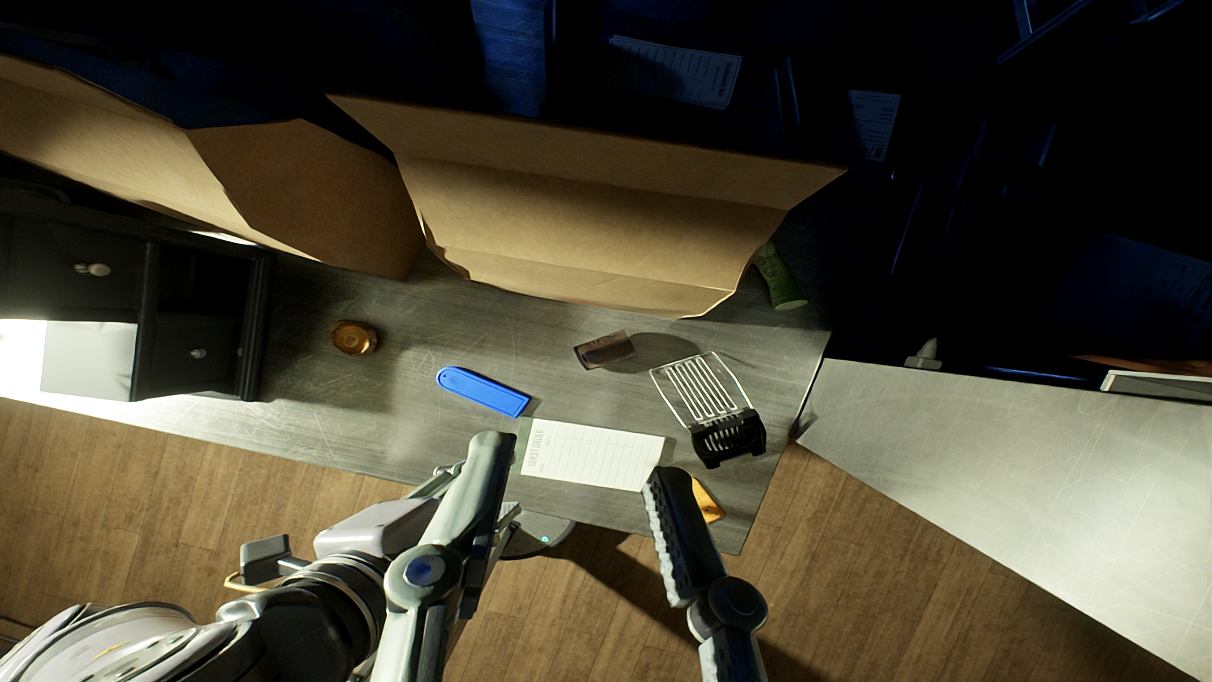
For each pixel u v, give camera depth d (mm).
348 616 188
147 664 137
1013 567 213
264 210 273
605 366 476
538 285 321
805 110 600
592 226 230
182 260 449
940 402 293
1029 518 214
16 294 294
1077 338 729
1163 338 720
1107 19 1415
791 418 473
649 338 472
